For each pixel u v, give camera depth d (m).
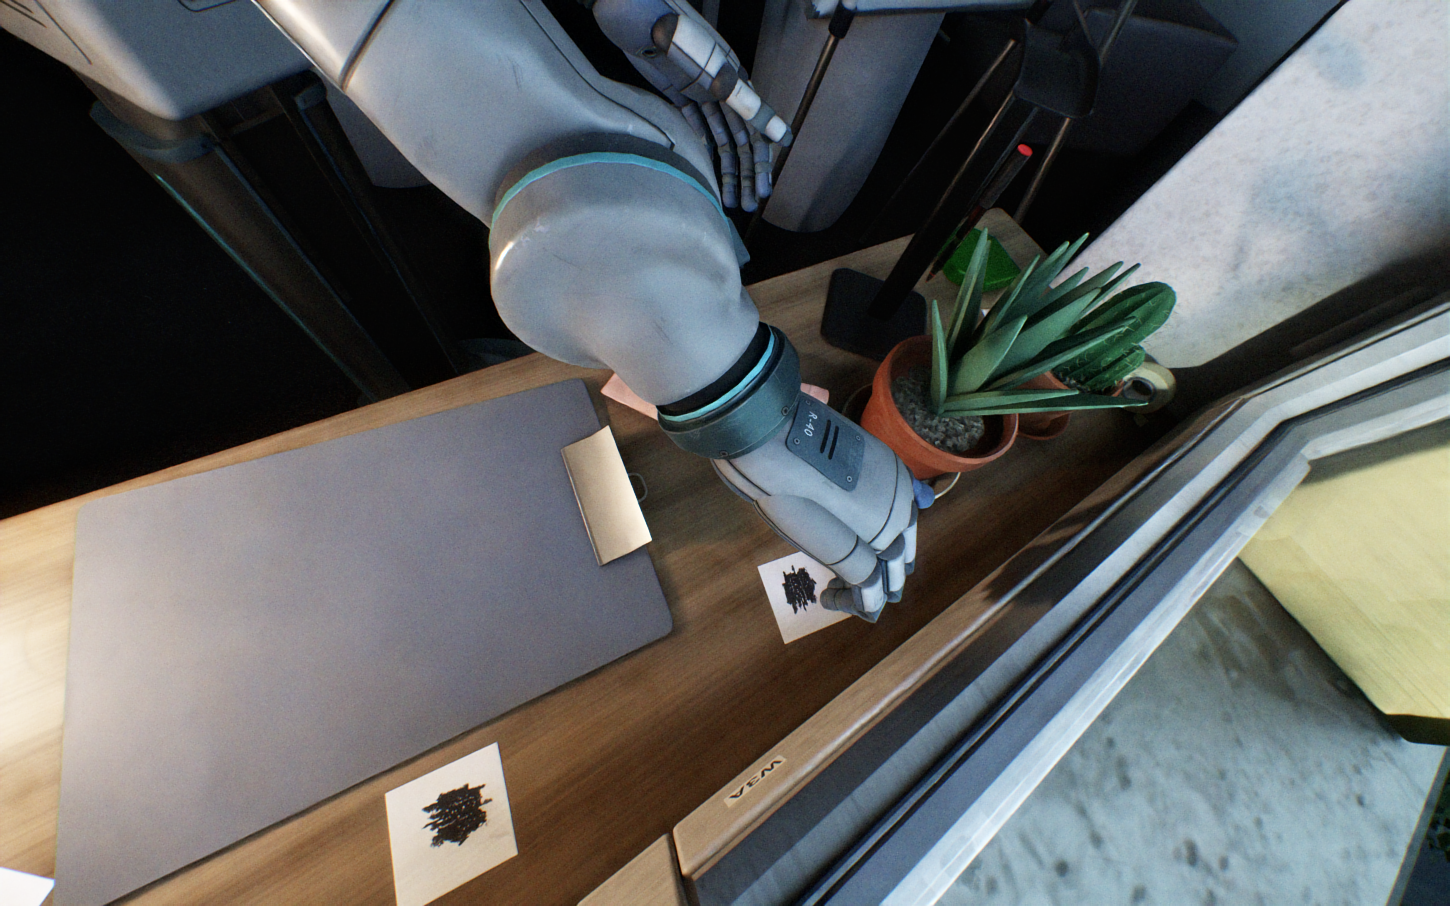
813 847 0.206
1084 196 2.225
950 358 0.340
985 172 0.368
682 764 0.310
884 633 0.375
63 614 0.279
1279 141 0.420
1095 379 0.434
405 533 0.333
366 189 0.704
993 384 0.320
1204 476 0.358
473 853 0.270
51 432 1.021
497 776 0.287
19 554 0.287
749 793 0.237
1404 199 0.378
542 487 0.367
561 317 0.153
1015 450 0.487
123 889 0.236
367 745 0.279
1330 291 0.428
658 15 0.315
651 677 0.328
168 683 0.273
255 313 1.232
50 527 0.296
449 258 1.434
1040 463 0.487
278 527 0.319
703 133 0.412
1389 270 0.397
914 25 1.222
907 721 0.240
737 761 0.317
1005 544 0.435
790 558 0.386
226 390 1.133
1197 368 0.532
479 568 0.333
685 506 0.388
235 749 0.267
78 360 1.095
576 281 0.140
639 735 0.312
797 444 0.201
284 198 0.615
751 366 0.184
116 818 0.246
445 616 0.316
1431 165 0.362
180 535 0.306
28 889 0.232
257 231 0.608
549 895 0.269
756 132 0.378
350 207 0.691
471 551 0.337
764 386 0.175
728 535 0.384
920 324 0.532
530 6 0.129
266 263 0.643
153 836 0.246
